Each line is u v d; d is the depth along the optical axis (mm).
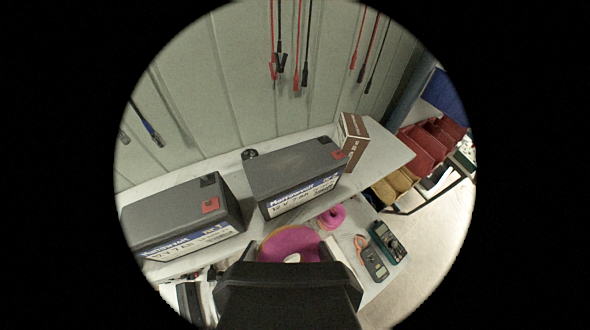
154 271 158
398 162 334
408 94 345
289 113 331
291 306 68
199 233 149
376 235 502
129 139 155
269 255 142
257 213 236
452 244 1178
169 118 207
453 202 1537
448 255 1107
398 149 368
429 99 331
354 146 239
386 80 389
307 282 85
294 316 62
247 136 324
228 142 310
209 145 291
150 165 244
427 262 1090
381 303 908
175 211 135
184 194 148
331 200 259
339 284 84
